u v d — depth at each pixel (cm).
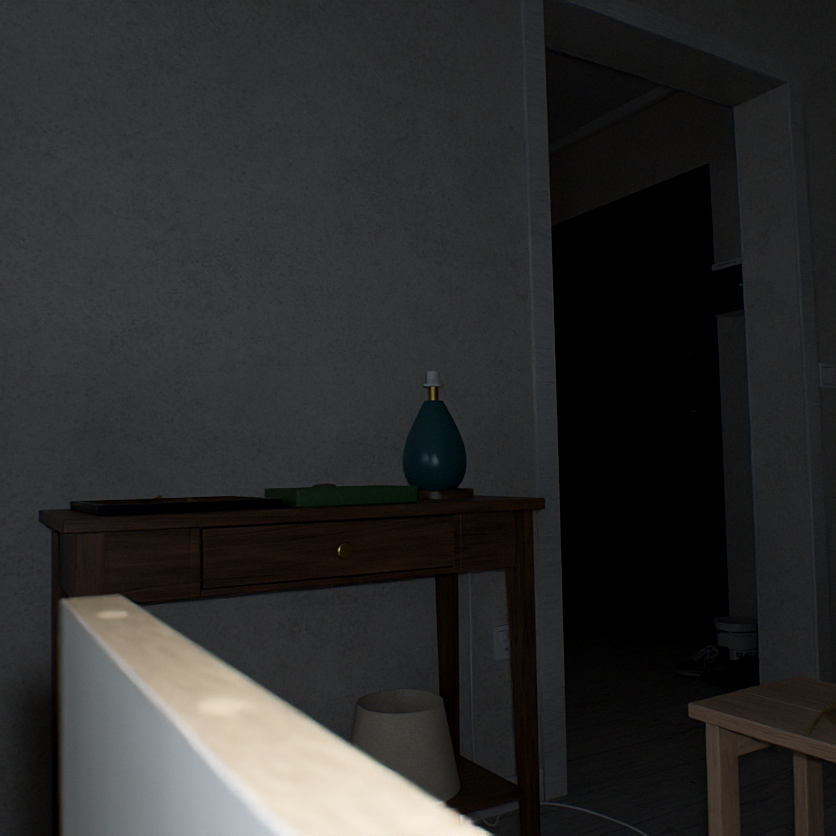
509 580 158.9
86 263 152.4
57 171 150.8
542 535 201.5
